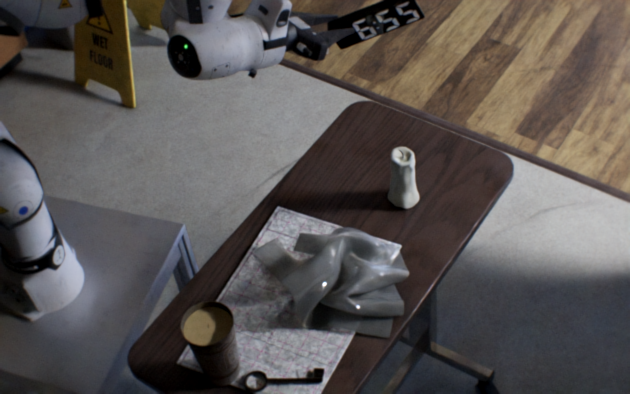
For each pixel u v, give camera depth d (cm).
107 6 309.1
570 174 284.8
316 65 329.6
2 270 184.0
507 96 310.4
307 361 161.5
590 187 281.1
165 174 302.3
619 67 314.8
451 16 340.5
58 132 320.8
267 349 163.9
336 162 192.1
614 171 284.3
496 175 185.6
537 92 310.3
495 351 247.4
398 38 335.0
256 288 172.9
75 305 187.7
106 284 190.6
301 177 190.4
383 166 190.1
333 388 158.0
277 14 152.0
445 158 189.9
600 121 298.8
